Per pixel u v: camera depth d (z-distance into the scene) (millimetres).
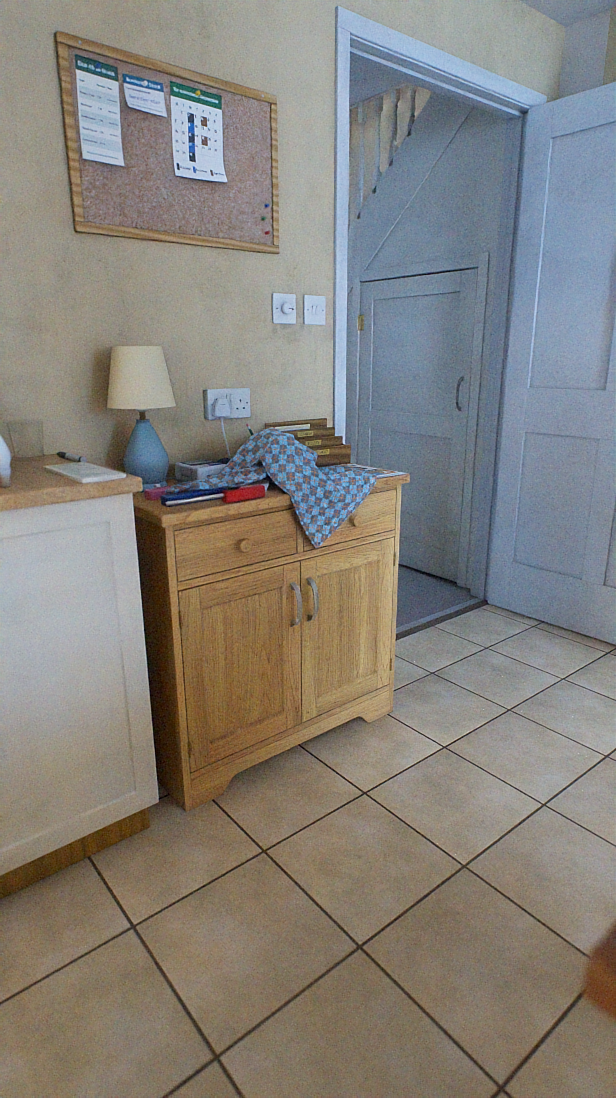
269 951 1271
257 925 1329
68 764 1374
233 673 1653
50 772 1352
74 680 1339
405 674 2366
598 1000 496
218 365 1848
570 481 2602
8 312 1476
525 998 1176
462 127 2776
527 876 1450
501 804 1682
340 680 1928
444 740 1961
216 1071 1059
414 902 1384
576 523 2618
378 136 3142
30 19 1377
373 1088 1033
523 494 2775
